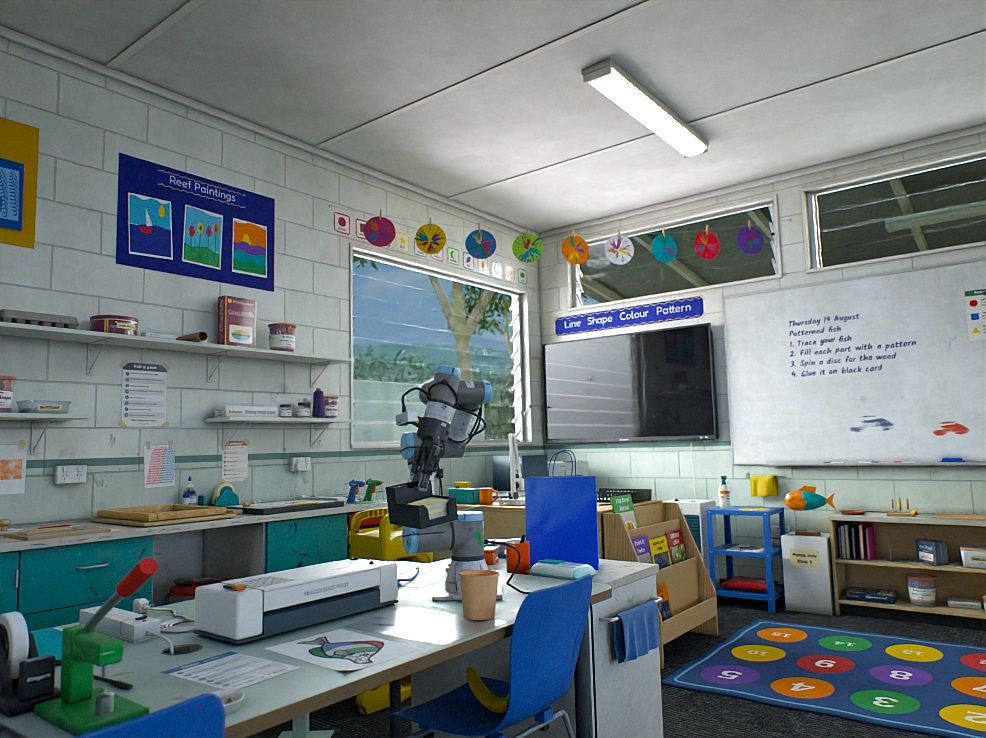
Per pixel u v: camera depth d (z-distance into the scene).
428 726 1.665
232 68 3.380
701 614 3.768
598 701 2.047
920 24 3.161
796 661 3.410
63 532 2.580
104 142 3.320
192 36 3.112
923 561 4.145
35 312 2.911
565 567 2.116
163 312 3.477
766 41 3.265
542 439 5.985
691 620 3.661
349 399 4.361
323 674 1.263
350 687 1.217
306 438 4.085
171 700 1.150
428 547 1.861
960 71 3.581
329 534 3.496
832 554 4.337
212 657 1.384
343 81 3.526
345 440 4.310
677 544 3.980
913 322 4.369
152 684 1.232
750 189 5.059
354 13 2.977
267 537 3.222
